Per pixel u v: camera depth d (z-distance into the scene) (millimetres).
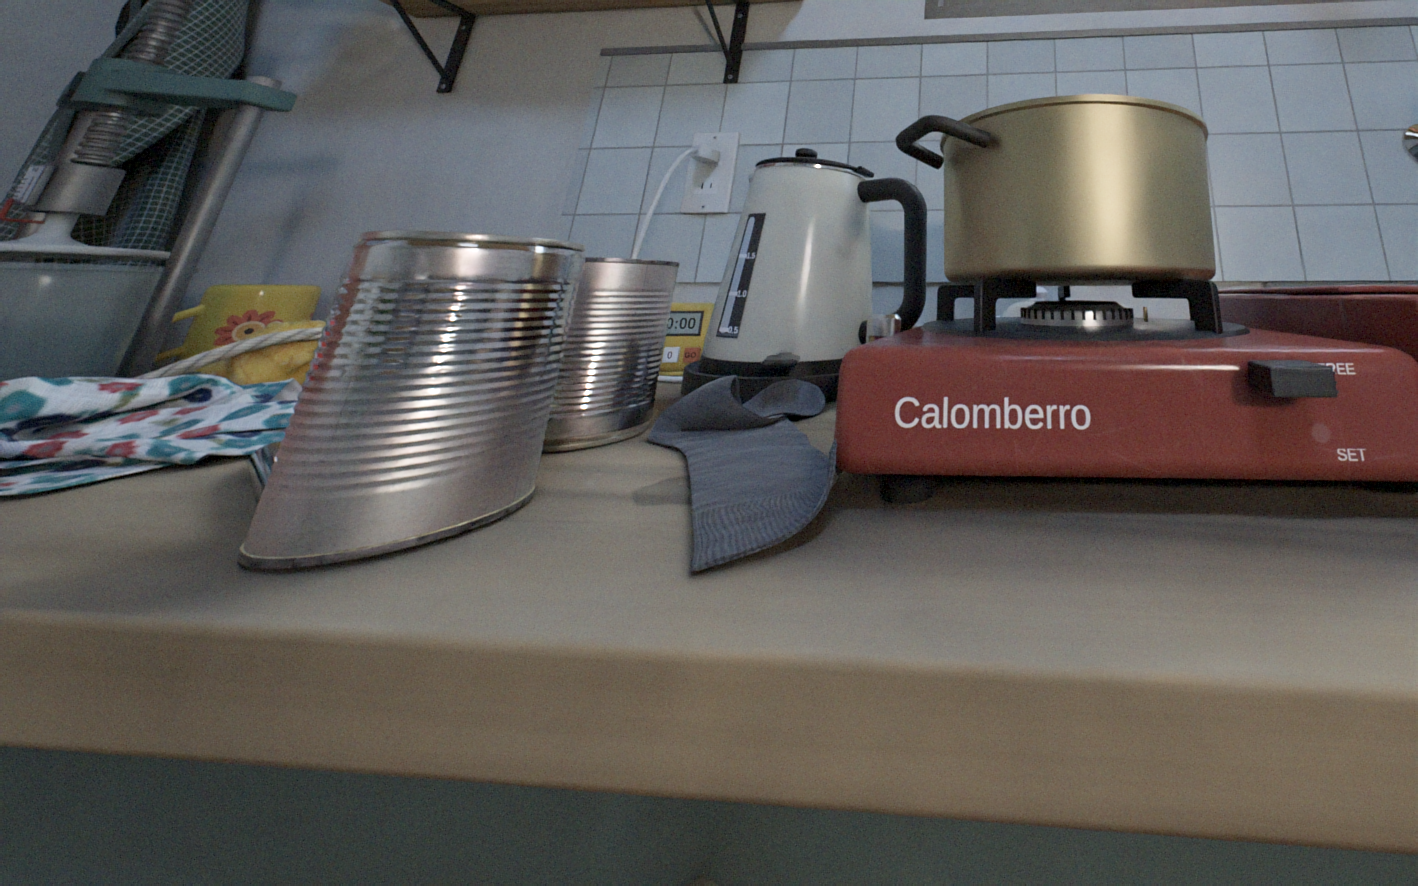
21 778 151
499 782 119
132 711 129
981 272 293
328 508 163
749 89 731
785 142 703
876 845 132
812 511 178
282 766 124
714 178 687
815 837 133
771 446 277
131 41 682
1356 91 661
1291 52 683
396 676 127
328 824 142
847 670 120
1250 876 125
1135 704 114
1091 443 198
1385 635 129
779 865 132
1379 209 616
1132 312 335
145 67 495
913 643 126
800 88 725
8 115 670
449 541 179
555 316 219
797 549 173
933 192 666
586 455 275
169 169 703
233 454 263
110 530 187
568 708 122
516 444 201
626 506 208
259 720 126
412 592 148
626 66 758
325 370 175
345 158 757
